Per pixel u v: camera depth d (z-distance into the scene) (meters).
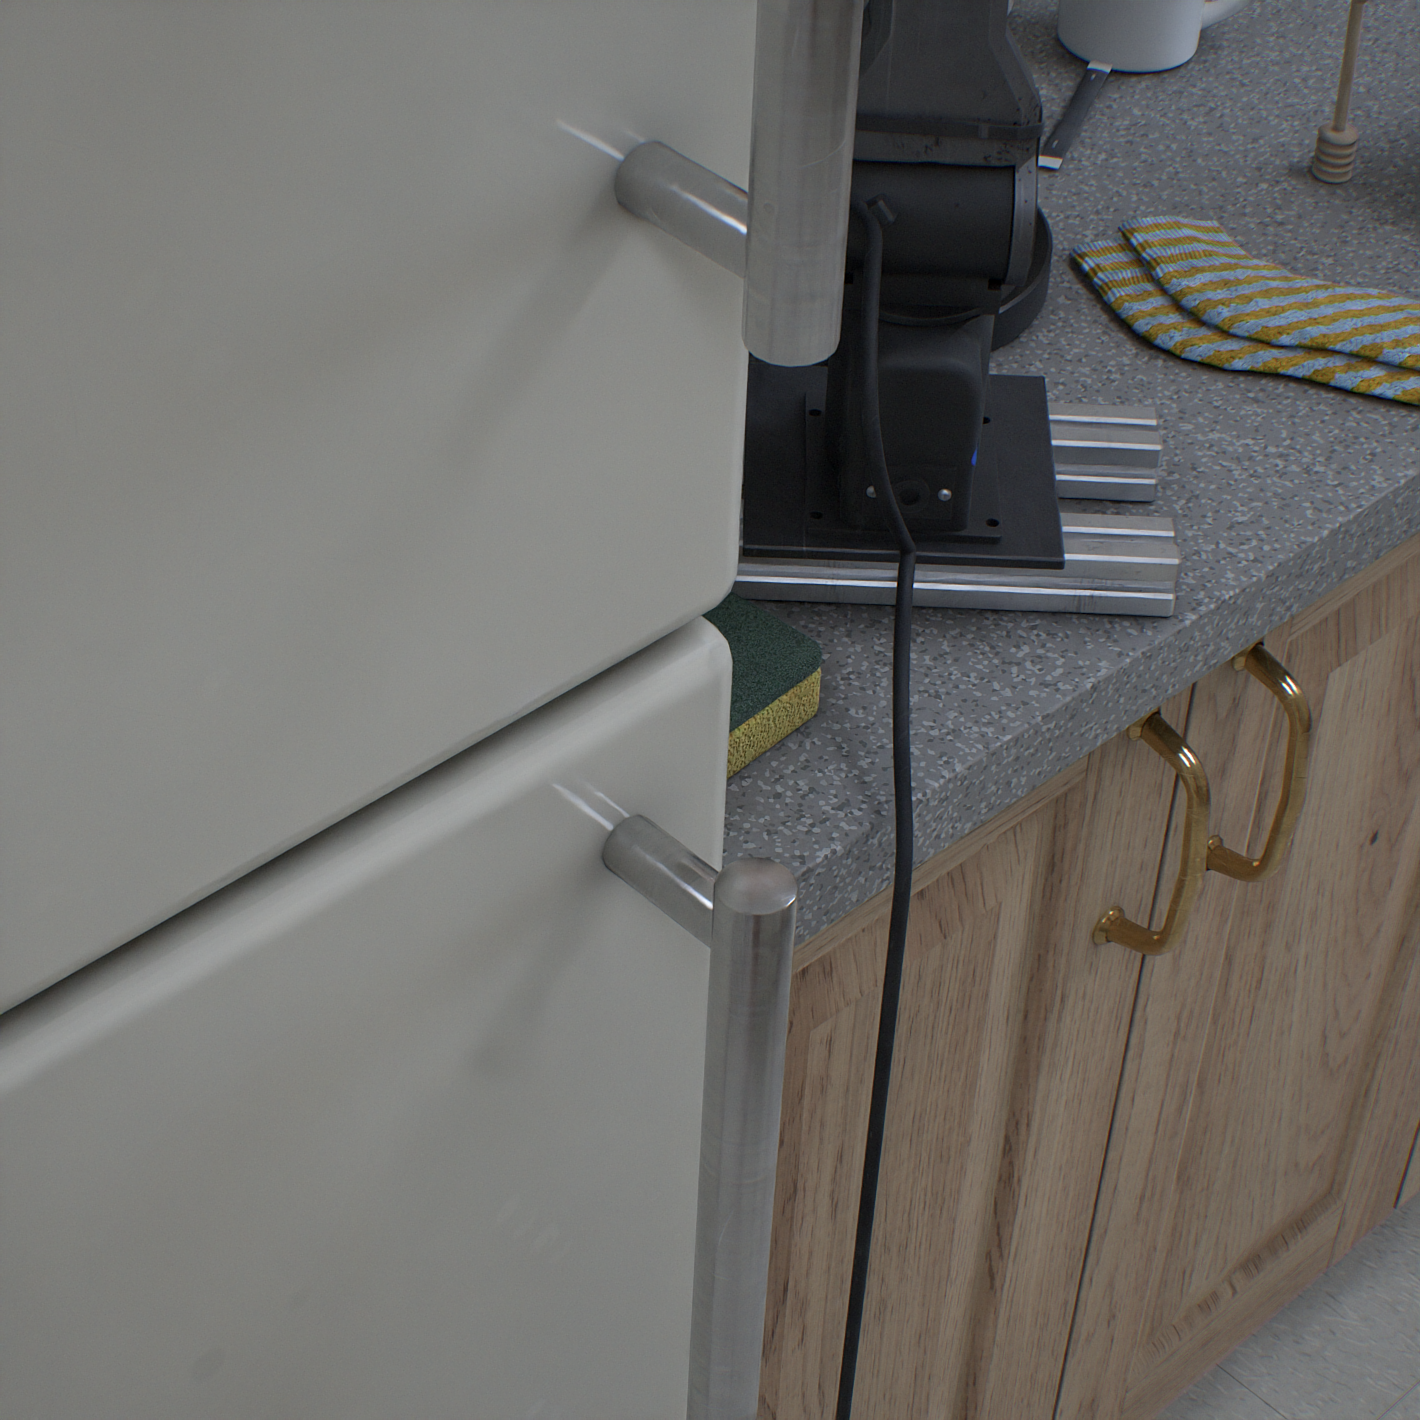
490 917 0.809
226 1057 0.760
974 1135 1.458
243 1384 0.843
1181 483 1.311
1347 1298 2.124
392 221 0.648
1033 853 1.355
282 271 0.633
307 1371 0.863
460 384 0.691
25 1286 0.749
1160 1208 1.676
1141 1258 1.697
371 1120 0.820
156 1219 0.774
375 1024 0.798
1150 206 1.482
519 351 0.700
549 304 0.698
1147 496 1.296
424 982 0.804
